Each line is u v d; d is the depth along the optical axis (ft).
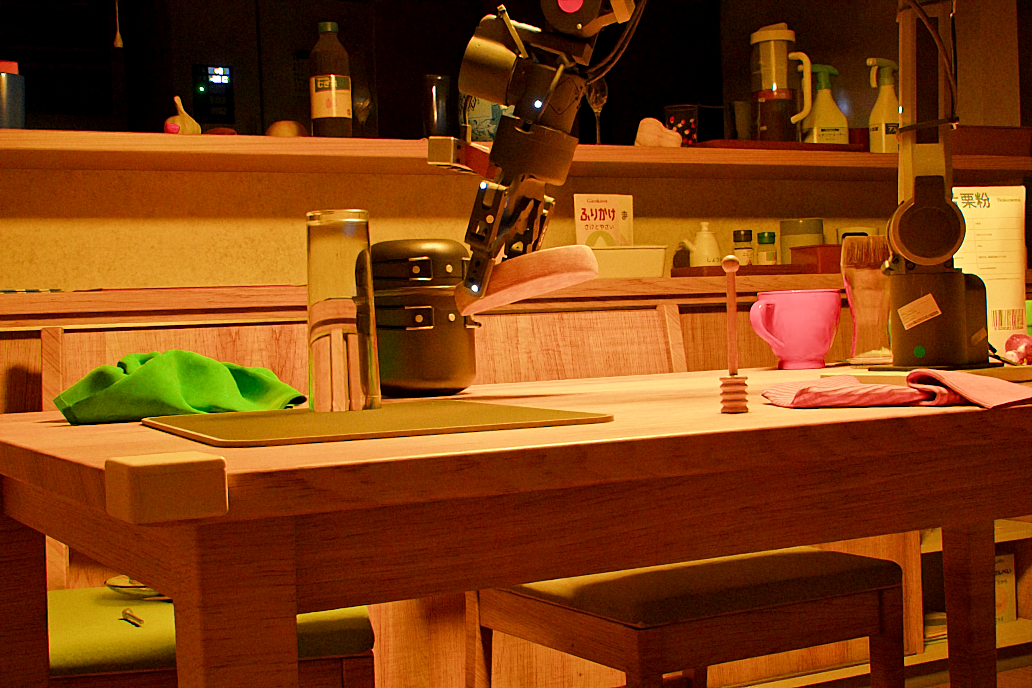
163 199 8.316
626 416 3.476
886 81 10.272
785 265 9.442
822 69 10.429
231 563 2.609
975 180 11.095
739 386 3.440
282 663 2.655
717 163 9.149
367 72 15.470
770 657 9.309
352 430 3.165
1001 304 5.613
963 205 5.623
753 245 10.297
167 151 7.502
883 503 3.406
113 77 15.405
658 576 6.295
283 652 2.656
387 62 18.078
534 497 2.965
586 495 3.023
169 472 2.408
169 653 5.434
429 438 3.034
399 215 9.009
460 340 4.840
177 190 8.355
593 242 8.851
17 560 4.550
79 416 3.999
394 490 2.626
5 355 7.109
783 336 5.874
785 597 6.195
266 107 14.940
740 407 3.446
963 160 10.137
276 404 4.227
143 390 4.043
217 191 8.466
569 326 7.653
